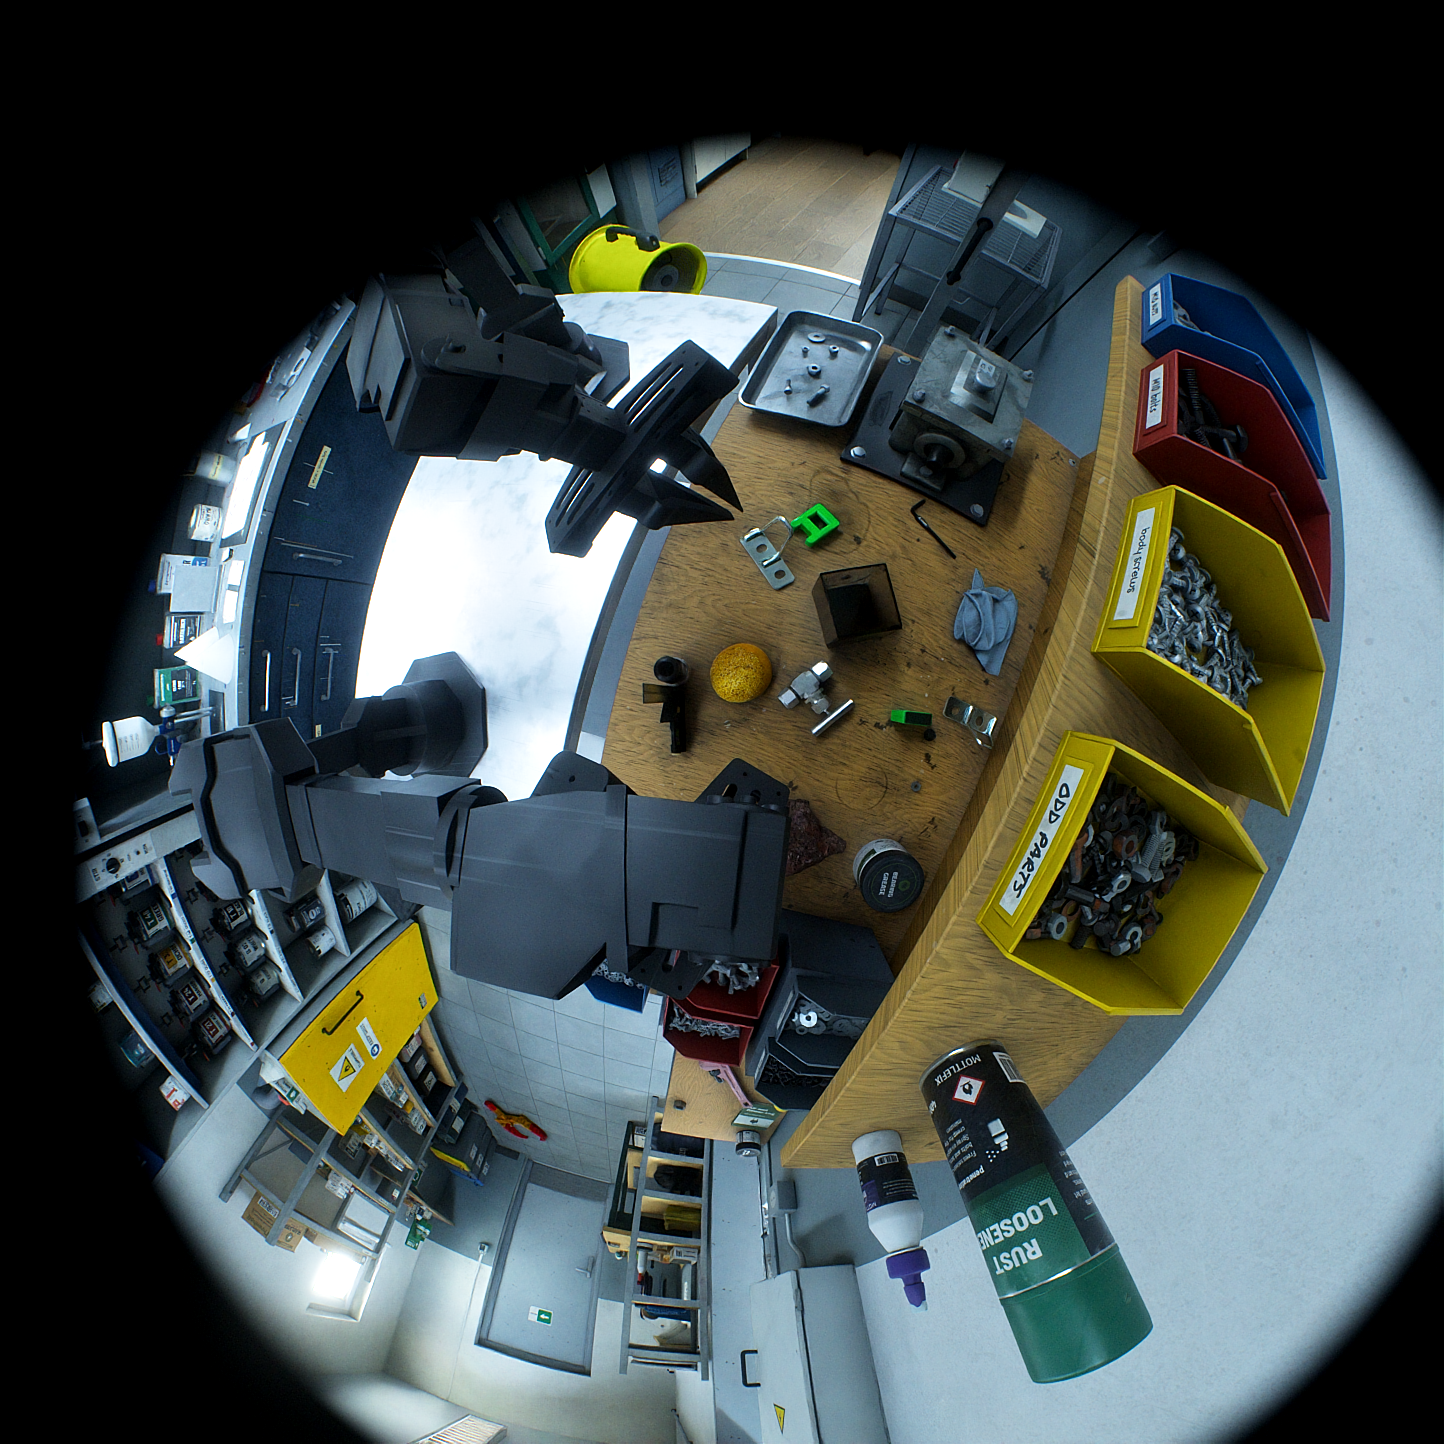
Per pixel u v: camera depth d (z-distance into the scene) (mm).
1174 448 56
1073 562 119
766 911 112
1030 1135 144
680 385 85
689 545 366
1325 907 100
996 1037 214
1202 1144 132
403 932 1253
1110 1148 204
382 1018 1042
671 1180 1682
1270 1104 97
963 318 470
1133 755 107
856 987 476
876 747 500
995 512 368
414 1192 1217
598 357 173
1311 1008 94
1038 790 147
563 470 269
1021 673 469
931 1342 212
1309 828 119
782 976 485
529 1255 1669
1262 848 158
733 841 109
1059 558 390
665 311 152
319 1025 628
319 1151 463
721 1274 1131
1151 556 84
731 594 400
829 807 527
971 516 364
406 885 98
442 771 398
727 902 107
